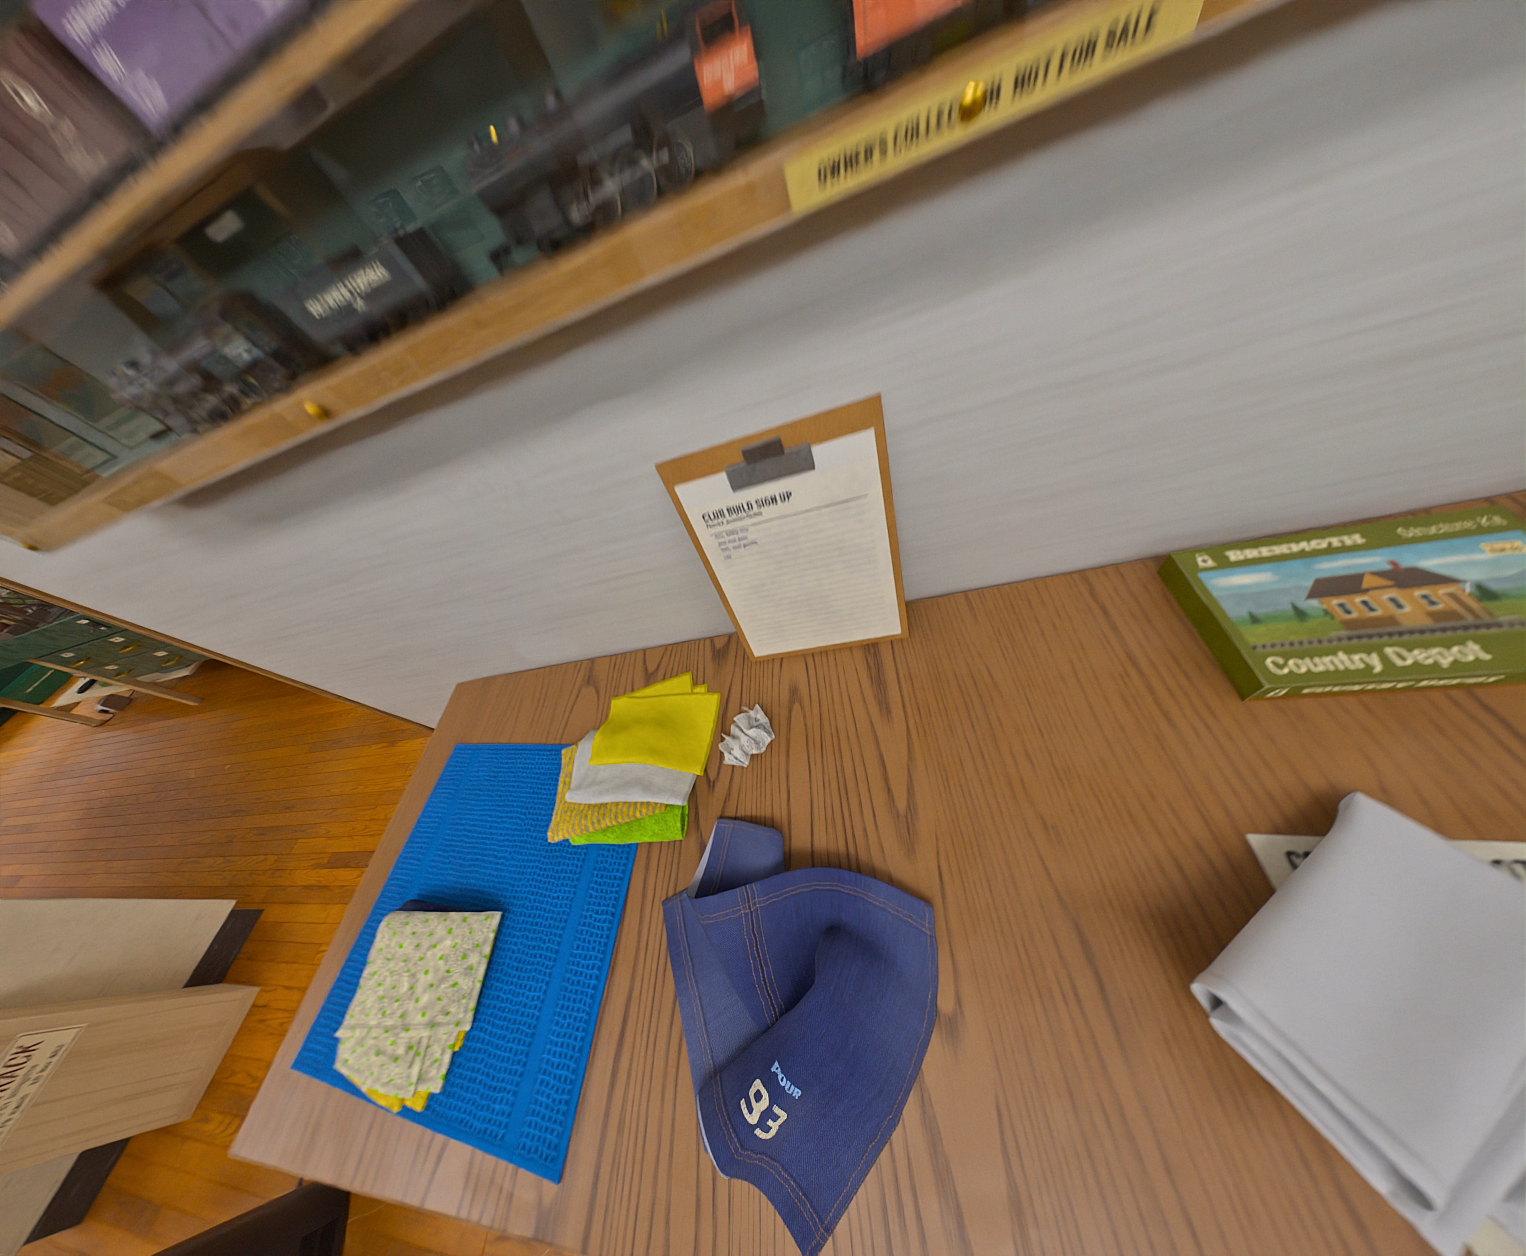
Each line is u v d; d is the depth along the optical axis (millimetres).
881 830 437
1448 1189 206
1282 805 352
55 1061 1072
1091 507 465
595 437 397
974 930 370
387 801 1721
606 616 648
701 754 548
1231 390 358
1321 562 415
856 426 378
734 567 496
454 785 661
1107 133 238
